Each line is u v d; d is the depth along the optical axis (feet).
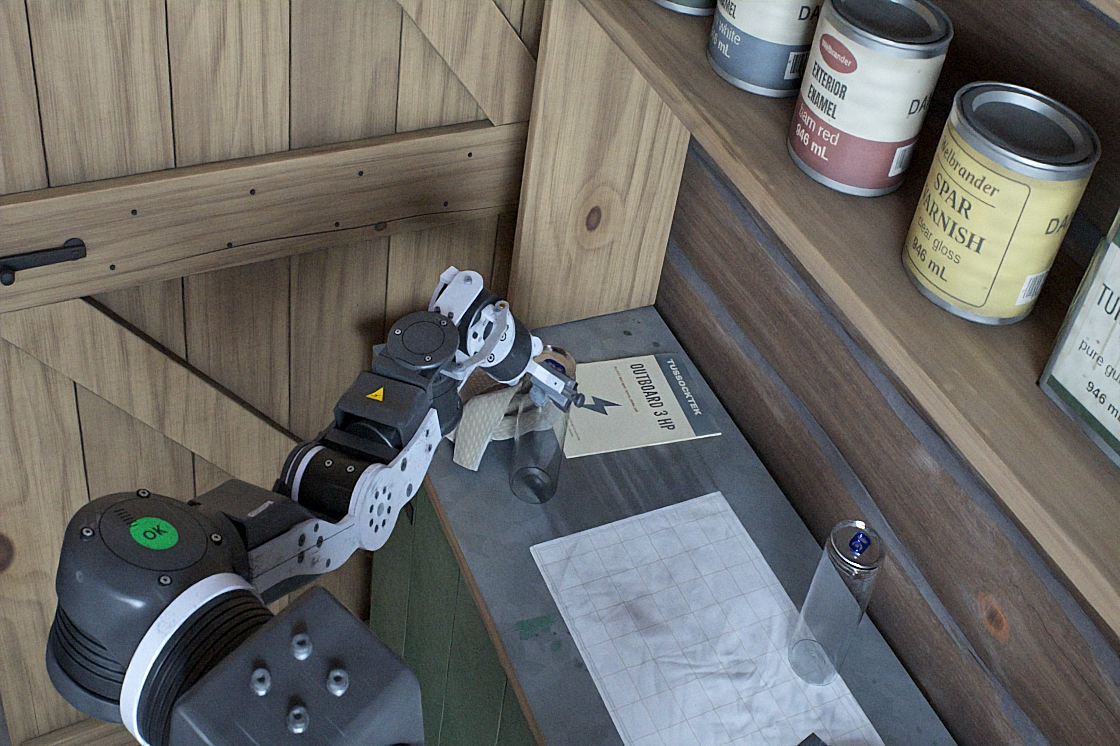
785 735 3.798
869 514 4.284
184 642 2.214
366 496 2.948
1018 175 2.675
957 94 2.834
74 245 4.270
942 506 3.902
